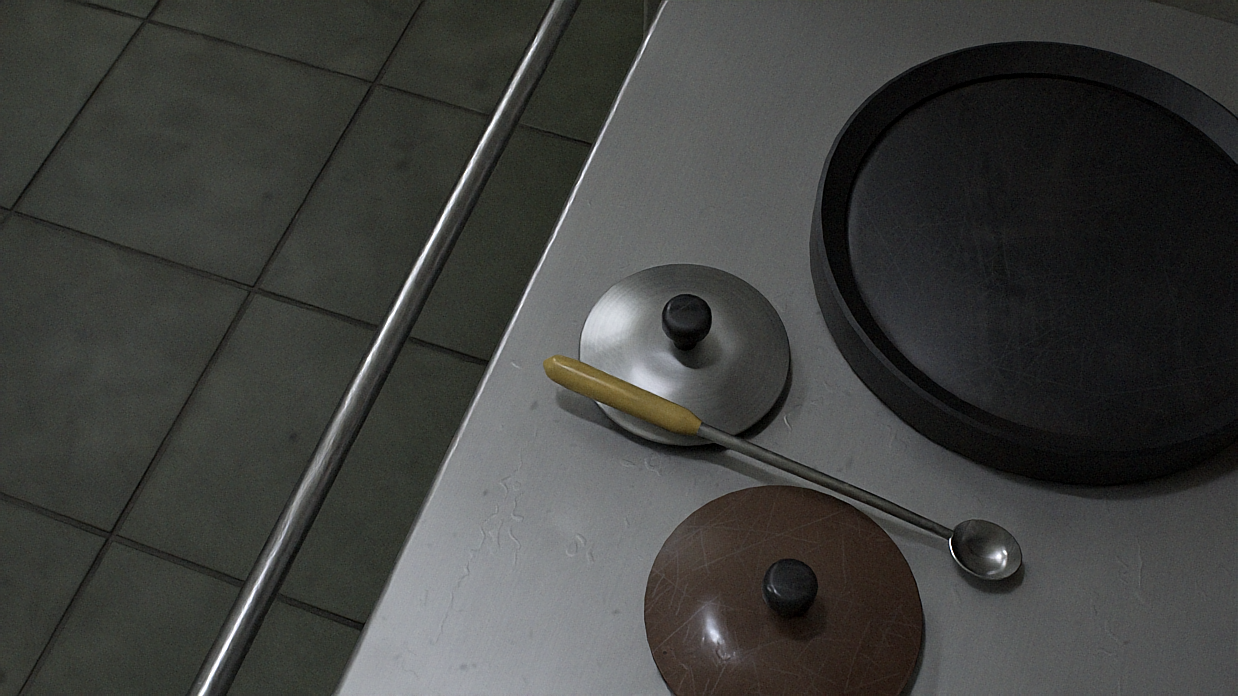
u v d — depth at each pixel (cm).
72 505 143.7
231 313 155.1
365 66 172.6
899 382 49.9
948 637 47.4
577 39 174.9
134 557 140.9
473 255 159.0
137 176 164.2
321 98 170.1
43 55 173.3
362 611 138.4
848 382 52.2
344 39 174.8
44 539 141.8
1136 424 49.7
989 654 47.1
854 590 47.0
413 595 48.0
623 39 175.0
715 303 52.4
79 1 178.2
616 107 58.5
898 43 60.4
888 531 49.3
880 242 53.3
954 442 50.2
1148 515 49.7
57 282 156.9
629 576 48.4
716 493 50.0
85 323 154.3
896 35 60.6
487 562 48.7
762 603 46.7
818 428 51.3
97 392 150.1
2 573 139.9
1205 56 60.2
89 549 141.3
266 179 164.1
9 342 153.1
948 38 60.6
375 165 165.1
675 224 55.6
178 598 138.9
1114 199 54.4
